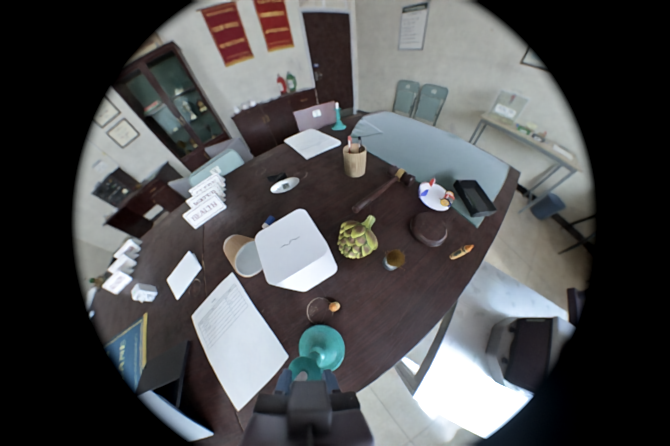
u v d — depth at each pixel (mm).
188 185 932
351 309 273
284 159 652
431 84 1425
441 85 1330
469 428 142
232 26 894
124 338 221
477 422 145
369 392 570
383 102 2303
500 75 746
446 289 260
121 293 328
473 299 335
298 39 1391
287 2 931
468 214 354
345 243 288
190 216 448
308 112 998
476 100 1108
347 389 185
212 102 1453
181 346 221
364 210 413
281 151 712
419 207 393
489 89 919
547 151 585
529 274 710
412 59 1364
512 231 948
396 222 376
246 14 862
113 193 1007
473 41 718
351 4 1188
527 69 524
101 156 802
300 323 267
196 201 508
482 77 898
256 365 217
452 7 601
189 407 148
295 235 218
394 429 419
